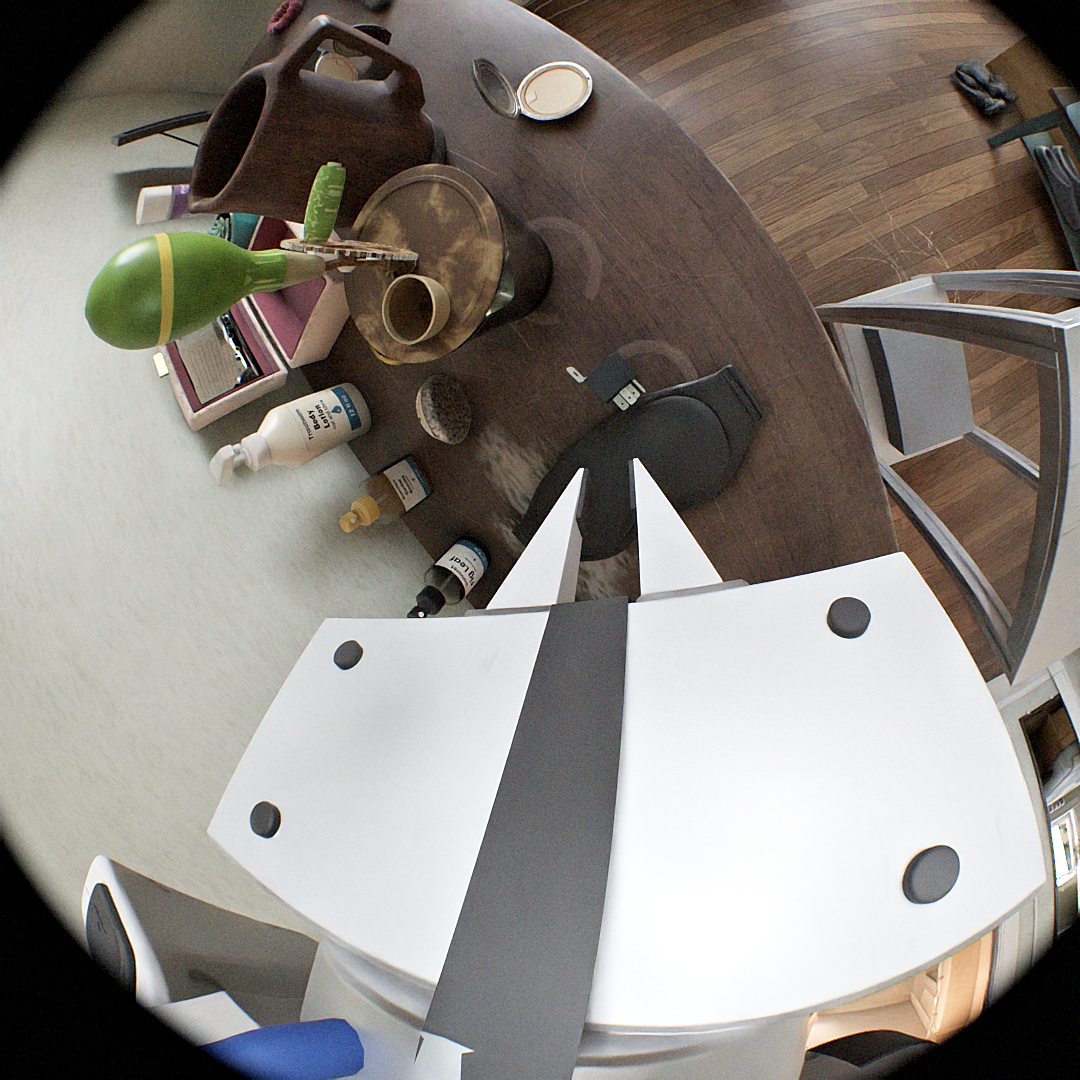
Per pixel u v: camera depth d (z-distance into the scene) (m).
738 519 0.291
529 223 0.233
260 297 0.295
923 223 0.536
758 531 0.289
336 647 0.060
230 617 0.243
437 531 0.414
